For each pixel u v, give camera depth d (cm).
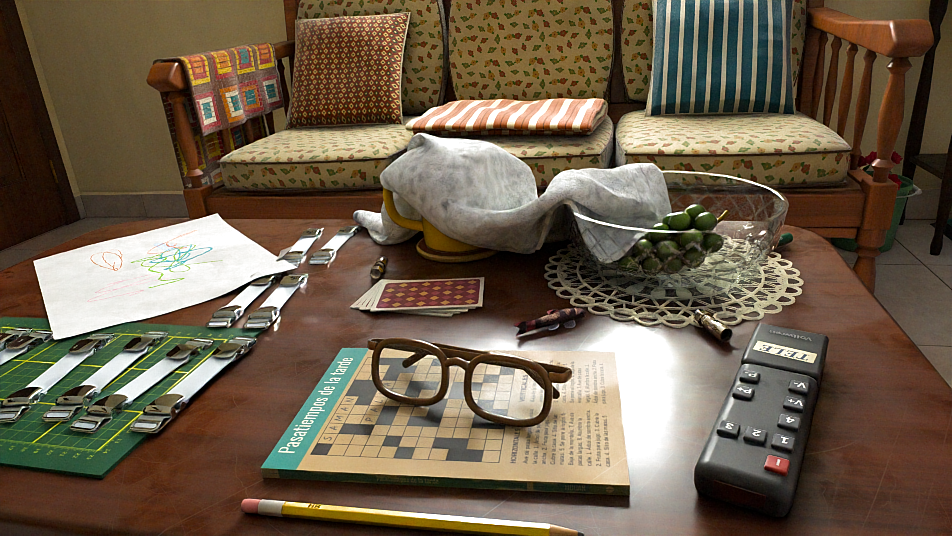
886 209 124.7
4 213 225.9
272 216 156.6
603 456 34.1
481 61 183.7
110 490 35.0
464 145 63.6
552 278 58.0
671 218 53.9
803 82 174.8
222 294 59.5
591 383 40.7
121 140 245.4
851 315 48.1
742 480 30.0
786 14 156.9
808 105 176.0
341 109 177.6
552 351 44.8
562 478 32.7
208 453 37.6
